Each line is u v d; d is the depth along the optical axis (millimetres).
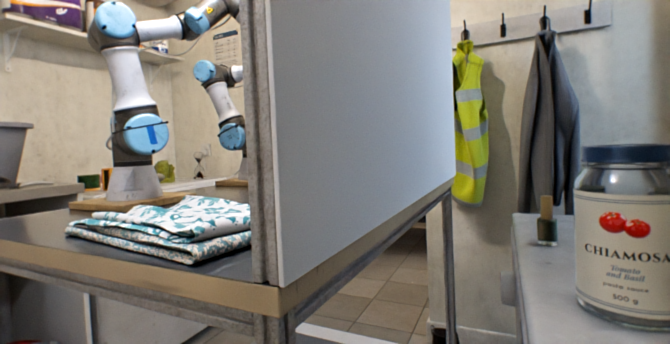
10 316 1698
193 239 403
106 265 446
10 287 1687
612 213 295
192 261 394
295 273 339
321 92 394
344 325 2030
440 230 1789
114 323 1527
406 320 2055
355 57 483
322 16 401
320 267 395
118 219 530
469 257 1735
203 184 1996
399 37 678
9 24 1605
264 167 326
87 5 1926
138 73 792
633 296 288
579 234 324
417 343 1815
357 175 479
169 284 393
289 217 332
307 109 367
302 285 361
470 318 1746
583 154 325
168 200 885
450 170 1184
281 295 328
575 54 1511
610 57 1460
